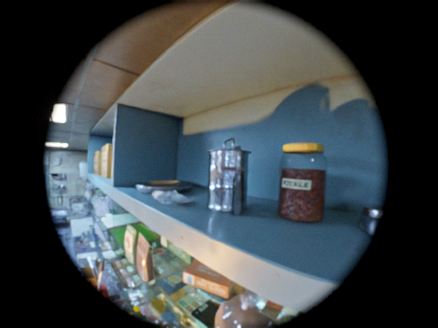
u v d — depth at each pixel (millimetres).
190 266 682
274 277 204
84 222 2995
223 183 439
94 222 1631
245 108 734
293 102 584
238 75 538
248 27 321
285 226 349
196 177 968
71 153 4435
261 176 673
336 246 241
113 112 950
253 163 701
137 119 891
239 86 619
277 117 629
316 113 528
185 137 1054
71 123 1247
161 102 805
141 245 665
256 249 247
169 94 709
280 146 620
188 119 1035
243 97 722
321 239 274
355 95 436
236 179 428
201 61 464
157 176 1005
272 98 643
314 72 473
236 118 769
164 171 1043
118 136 814
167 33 366
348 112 456
